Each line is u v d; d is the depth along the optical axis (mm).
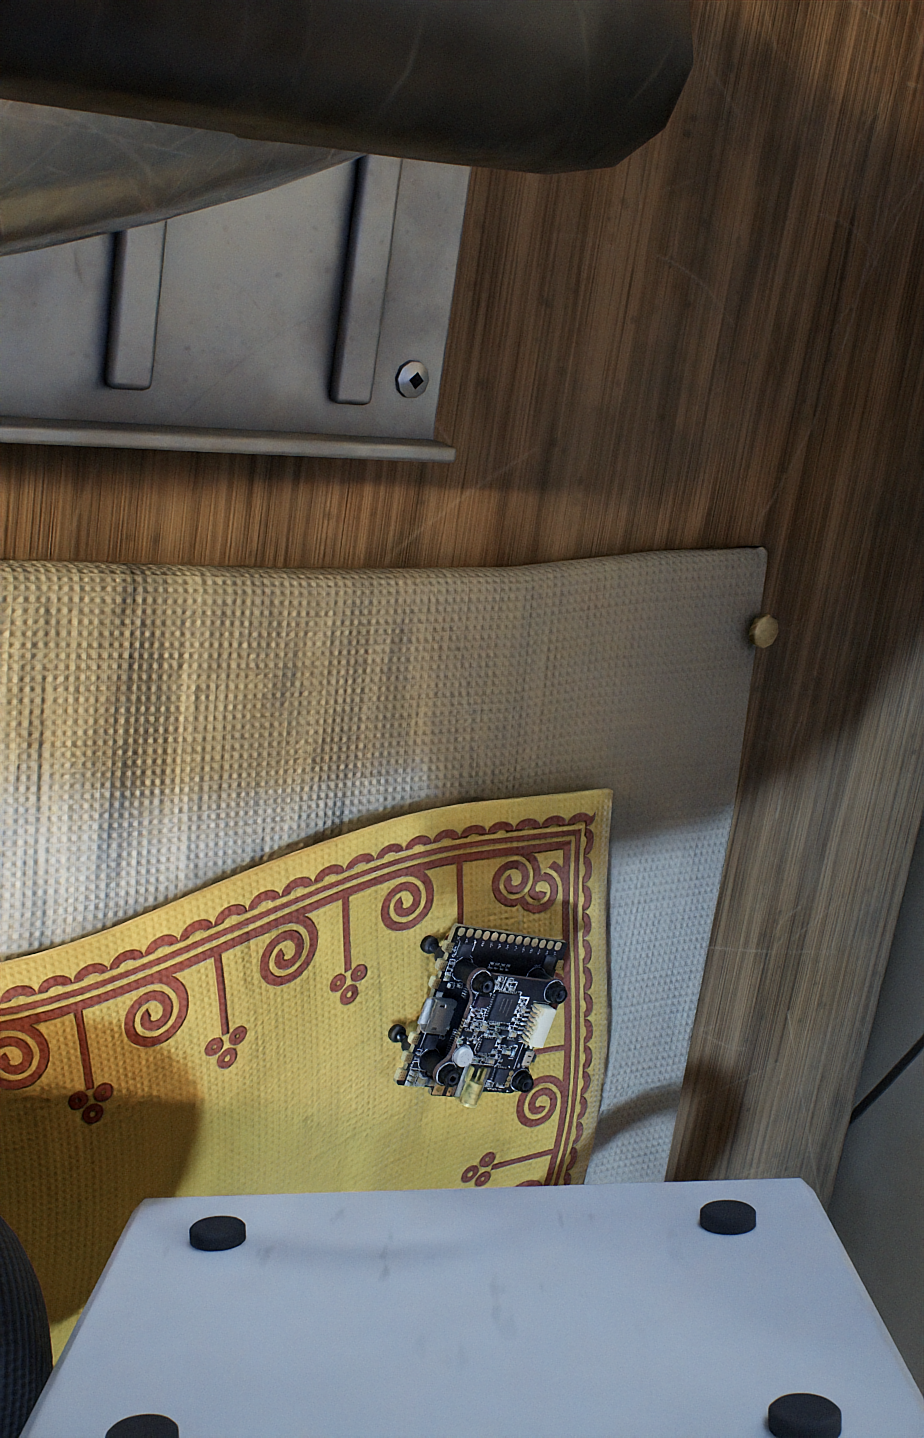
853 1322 169
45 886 318
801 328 390
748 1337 167
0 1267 275
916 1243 489
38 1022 323
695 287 370
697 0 347
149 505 316
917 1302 490
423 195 312
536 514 366
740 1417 152
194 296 294
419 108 149
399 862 358
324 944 354
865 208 389
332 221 304
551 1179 415
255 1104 359
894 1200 495
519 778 377
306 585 330
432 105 149
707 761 409
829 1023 479
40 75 133
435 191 313
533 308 349
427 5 142
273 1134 364
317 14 138
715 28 351
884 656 442
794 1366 160
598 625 376
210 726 327
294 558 336
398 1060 378
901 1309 495
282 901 344
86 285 283
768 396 391
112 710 315
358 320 309
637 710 391
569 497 369
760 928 449
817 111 373
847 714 441
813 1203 199
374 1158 383
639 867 408
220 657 324
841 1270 181
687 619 391
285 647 331
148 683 317
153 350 290
